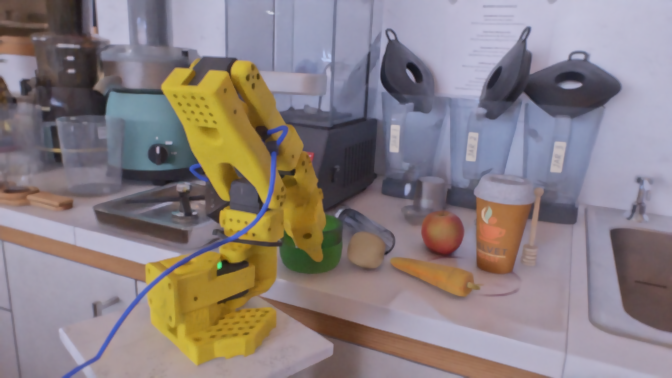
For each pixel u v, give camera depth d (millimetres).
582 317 563
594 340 517
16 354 949
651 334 530
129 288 772
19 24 4361
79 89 1110
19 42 1643
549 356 498
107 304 769
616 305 592
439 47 1089
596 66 933
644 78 943
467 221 883
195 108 377
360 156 984
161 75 972
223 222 470
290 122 878
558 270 690
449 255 724
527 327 536
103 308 763
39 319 892
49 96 1102
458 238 706
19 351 942
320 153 835
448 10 1064
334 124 854
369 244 645
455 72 1084
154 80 970
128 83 967
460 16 1056
